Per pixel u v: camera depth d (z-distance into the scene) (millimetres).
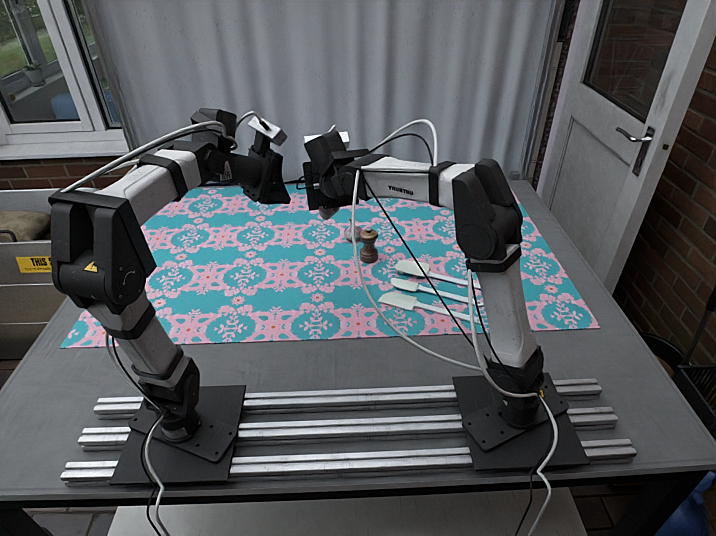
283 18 1372
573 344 1018
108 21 1351
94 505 807
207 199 1585
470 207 628
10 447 830
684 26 1388
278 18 1369
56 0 1995
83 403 909
